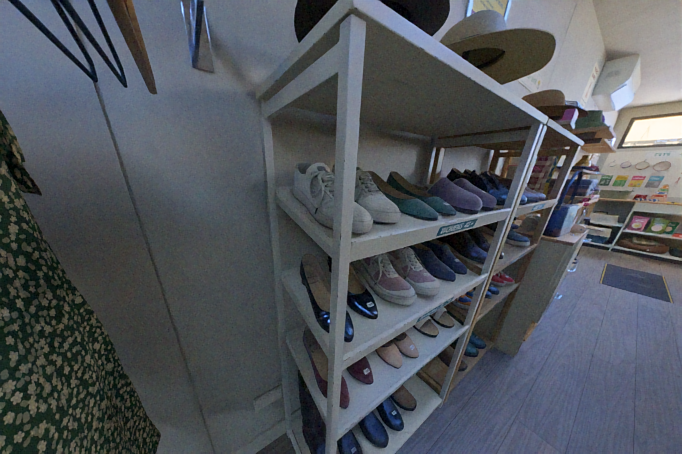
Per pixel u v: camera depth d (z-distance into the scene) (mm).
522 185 694
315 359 653
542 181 1537
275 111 420
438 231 463
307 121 579
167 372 582
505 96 426
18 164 289
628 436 998
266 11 453
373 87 390
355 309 548
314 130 599
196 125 447
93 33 337
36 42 312
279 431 945
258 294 667
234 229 561
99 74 354
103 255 429
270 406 873
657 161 3329
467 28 506
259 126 516
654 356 1460
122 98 377
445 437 974
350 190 282
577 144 953
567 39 1382
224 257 570
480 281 776
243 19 435
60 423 266
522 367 1346
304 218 436
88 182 386
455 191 647
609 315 1891
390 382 651
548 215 1110
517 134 655
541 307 1583
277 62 494
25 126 329
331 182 421
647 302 2112
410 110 523
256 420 852
